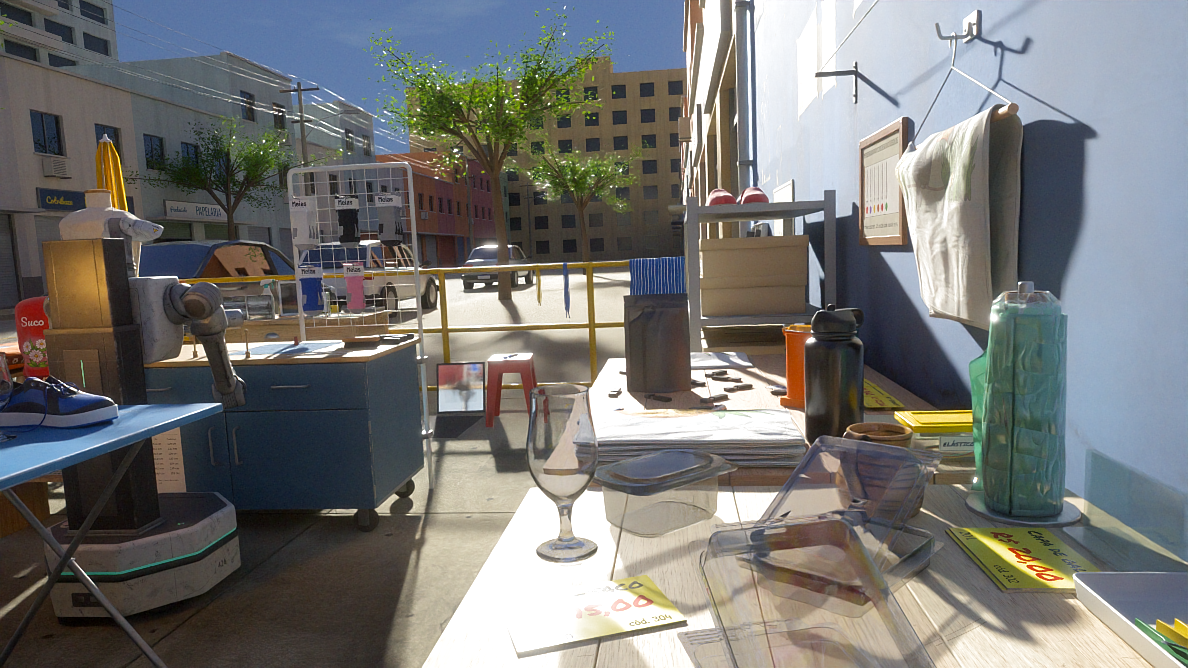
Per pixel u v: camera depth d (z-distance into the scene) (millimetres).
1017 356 842
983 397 895
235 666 2048
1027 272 1120
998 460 872
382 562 2711
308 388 2894
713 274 2434
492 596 727
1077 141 971
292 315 5246
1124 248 876
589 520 921
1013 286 1144
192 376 2940
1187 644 574
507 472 3766
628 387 1748
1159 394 820
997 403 866
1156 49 808
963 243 1223
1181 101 771
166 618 2348
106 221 2456
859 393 1188
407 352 3316
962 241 1225
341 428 2899
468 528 3013
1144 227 838
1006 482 860
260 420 2931
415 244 3426
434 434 4619
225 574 2549
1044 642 603
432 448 4305
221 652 2126
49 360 2310
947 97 1423
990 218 1215
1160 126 805
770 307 2432
